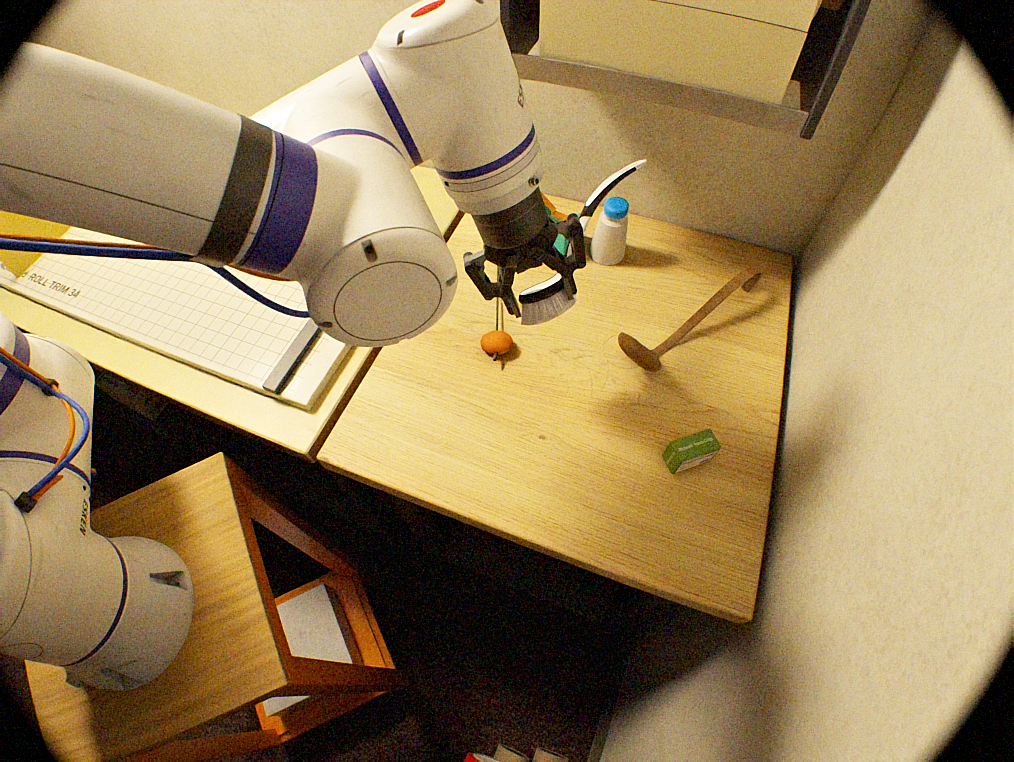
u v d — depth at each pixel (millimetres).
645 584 596
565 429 705
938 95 467
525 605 1411
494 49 371
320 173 287
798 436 654
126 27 973
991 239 342
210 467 719
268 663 580
